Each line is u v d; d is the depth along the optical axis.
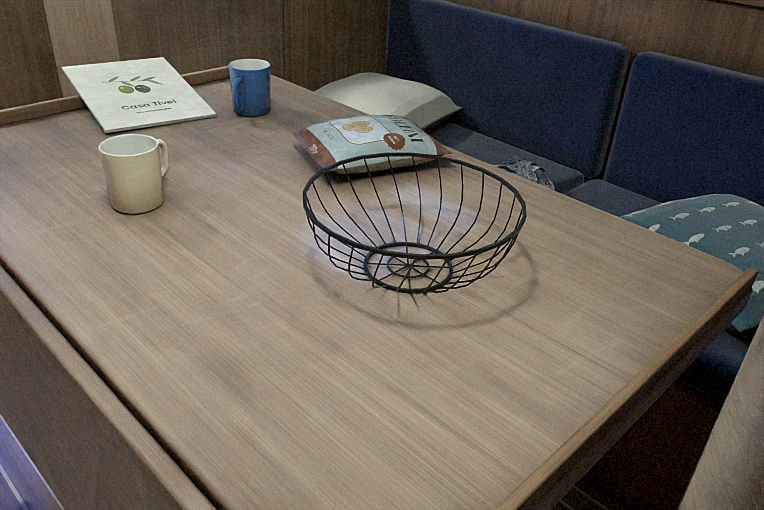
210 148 1.167
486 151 1.913
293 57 2.070
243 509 0.550
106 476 0.733
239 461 0.592
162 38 1.743
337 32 2.153
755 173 1.543
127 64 1.412
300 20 2.031
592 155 1.834
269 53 2.000
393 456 0.605
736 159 1.562
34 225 0.917
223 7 1.830
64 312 0.758
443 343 0.746
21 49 3.090
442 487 0.579
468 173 1.134
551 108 1.869
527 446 0.624
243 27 1.901
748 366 0.251
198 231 0.925
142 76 1.377
